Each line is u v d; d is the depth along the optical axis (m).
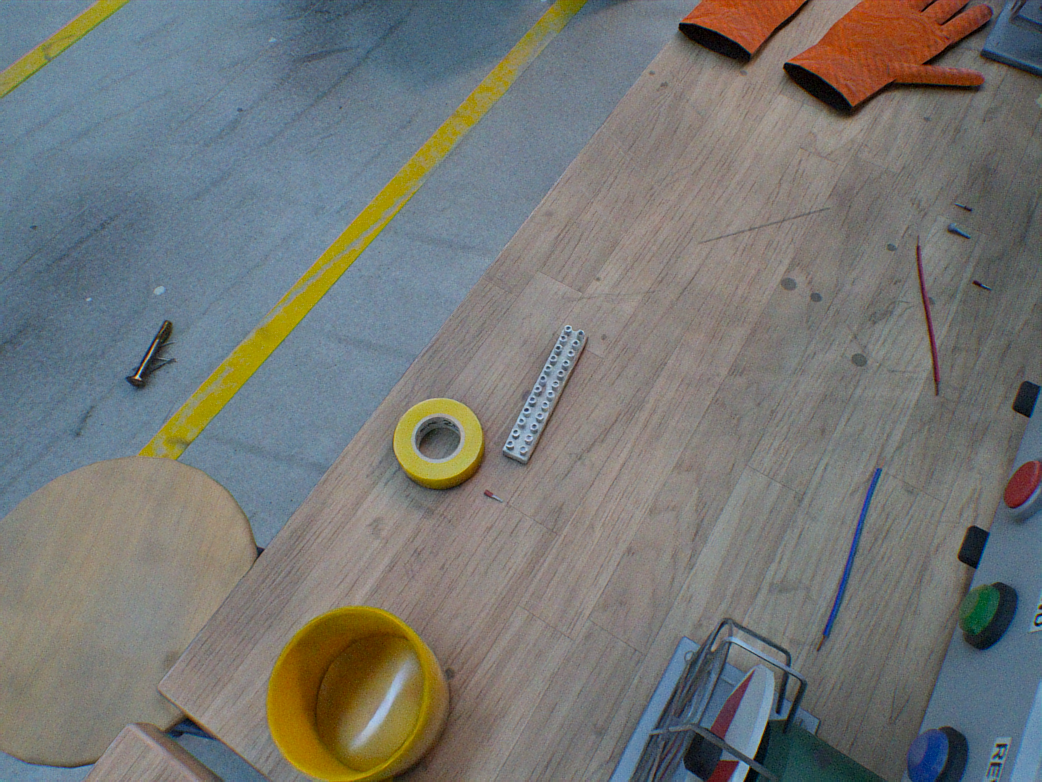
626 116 0.658
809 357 0.544
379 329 1.610
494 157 1.834
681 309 0.565
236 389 1.546
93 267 1.694
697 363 0.543
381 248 1.710
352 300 1.645
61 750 0.684
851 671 0.446
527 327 0.559
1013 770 0.227
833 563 0.475
